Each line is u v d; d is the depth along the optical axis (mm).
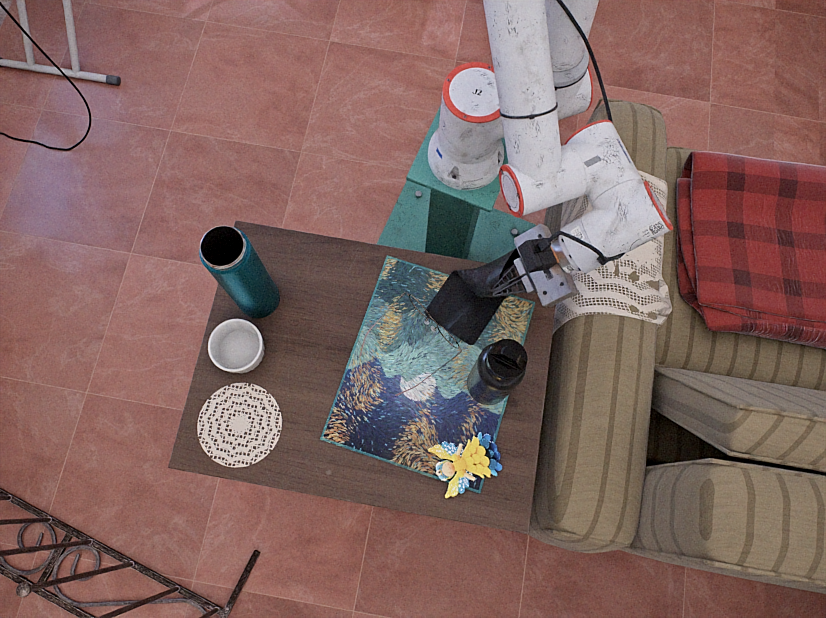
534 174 909
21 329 1755
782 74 2036
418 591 1591
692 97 2005
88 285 1794
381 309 1145
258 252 1172
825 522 857
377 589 1590
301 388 1104
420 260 1174
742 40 2069
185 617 1563
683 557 918
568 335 1177
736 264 1338
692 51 2053
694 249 1357
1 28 2025
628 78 2019
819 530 854
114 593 1575
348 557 1610
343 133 1943
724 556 856
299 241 1179
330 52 2023
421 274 1165
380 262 1171
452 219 1454
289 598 1580
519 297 1157
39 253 1817
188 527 1622
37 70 1965
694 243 1360
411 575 1601
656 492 1034
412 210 1864
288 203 1876
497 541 1627
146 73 1989
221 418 1086
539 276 990
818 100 2012
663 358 1330
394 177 1906
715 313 1304
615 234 915
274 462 1069
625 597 1596
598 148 929
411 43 2039
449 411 1097
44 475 1649
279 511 1637
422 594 1589
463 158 1179
